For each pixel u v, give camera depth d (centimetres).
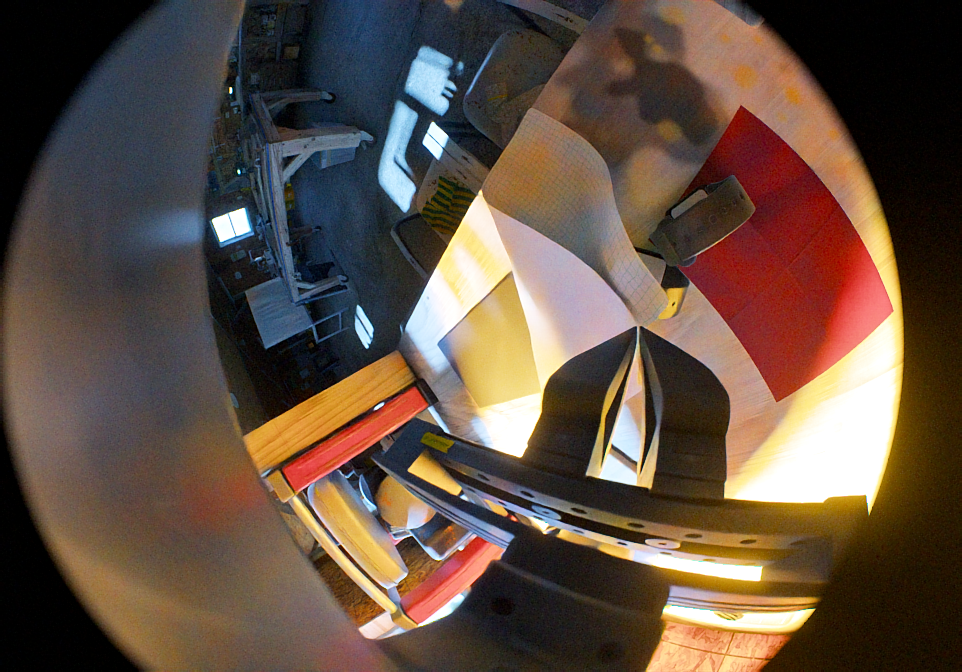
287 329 371.4
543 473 5.7
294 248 582.3
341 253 347.9
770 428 9.2
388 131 155.4
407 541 158.0
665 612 22.9
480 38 70.1
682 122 7.8
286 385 964.5
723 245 9.7
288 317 379.5
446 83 100.8
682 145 8.7
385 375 55.8
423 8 69.1
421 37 86.4
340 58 139.4
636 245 14.9
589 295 14.3
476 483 8.7
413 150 149.1
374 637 72.7
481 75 55.0
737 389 11.6
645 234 14.0
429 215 110.7
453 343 39.9
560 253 14.5
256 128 115.1
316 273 372.1
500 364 33.5
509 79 51.4
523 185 19.3
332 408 48.2
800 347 6.5
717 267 10.6
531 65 44.0
